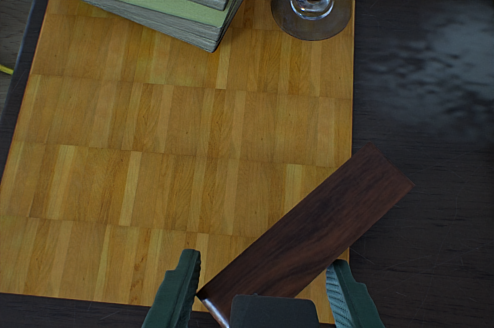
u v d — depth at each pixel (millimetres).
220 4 346
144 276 330
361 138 363
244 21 394
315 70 379
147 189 349
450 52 386
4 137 365
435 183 352
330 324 321
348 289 241
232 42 388
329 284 274
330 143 360
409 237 339
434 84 377
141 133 363
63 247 336
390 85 377
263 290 258
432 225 342
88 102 371
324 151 358
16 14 634
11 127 367
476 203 347
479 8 400
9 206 346
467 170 355
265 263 262
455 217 344
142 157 357
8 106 373
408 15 398
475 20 396
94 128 365
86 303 326
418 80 379
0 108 591
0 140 364
